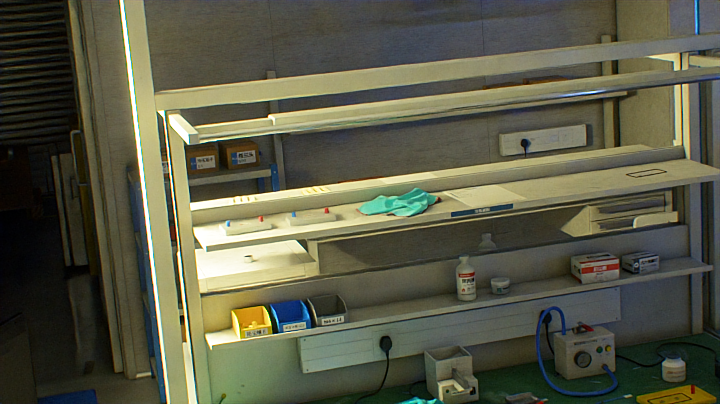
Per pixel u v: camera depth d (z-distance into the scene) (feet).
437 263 13.544
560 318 13.870
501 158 23.258
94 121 21.219
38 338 24.855
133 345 22.086
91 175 21.695
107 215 21.588
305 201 13.064
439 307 13.193
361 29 22.071
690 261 14.134
